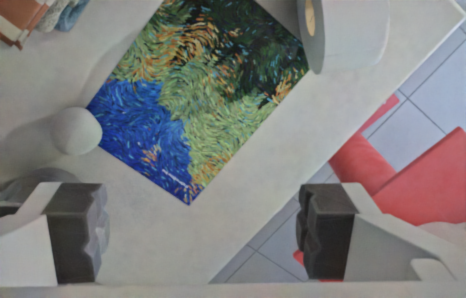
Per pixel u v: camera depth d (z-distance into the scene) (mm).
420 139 1726
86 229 88
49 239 88
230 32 558
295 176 650
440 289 56
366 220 87
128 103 588
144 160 624
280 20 557
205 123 606
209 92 589
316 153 637
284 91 595
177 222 671
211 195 655
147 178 636
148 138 610
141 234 676
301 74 586
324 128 622
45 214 86
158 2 539
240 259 1912
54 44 552
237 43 564
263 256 1914
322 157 640
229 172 641
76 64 564
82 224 87
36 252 85
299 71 584
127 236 676
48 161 616
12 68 561
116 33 551
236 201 662
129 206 654
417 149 1743
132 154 619
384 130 1700
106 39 553
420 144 1735
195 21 550
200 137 615
